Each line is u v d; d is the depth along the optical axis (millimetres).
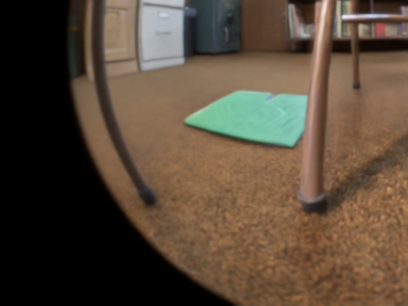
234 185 132
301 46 1919
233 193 119
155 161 96
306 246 77
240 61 1109
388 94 511
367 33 1963
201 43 1352
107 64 222
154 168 83
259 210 108
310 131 161
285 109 372
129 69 380
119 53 313
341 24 1710
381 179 177
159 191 57
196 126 233
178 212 51
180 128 205
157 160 100
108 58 231
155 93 308
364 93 528
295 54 1617
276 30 2002
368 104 439
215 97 404
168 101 292
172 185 80
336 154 232
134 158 67
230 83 562
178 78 516
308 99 181
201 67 798
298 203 131
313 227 101
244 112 328
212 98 392
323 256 69
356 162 214
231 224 76
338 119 354
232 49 1637
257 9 1999
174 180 90
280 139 247
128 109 158
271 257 55
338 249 78
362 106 426
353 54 536
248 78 660
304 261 60
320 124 167
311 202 120
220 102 357
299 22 1762
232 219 83
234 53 1631
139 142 103
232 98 398
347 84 630
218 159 169
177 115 245
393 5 1953
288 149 234
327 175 184
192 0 1343
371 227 105
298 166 197
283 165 194
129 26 388
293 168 191
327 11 236
